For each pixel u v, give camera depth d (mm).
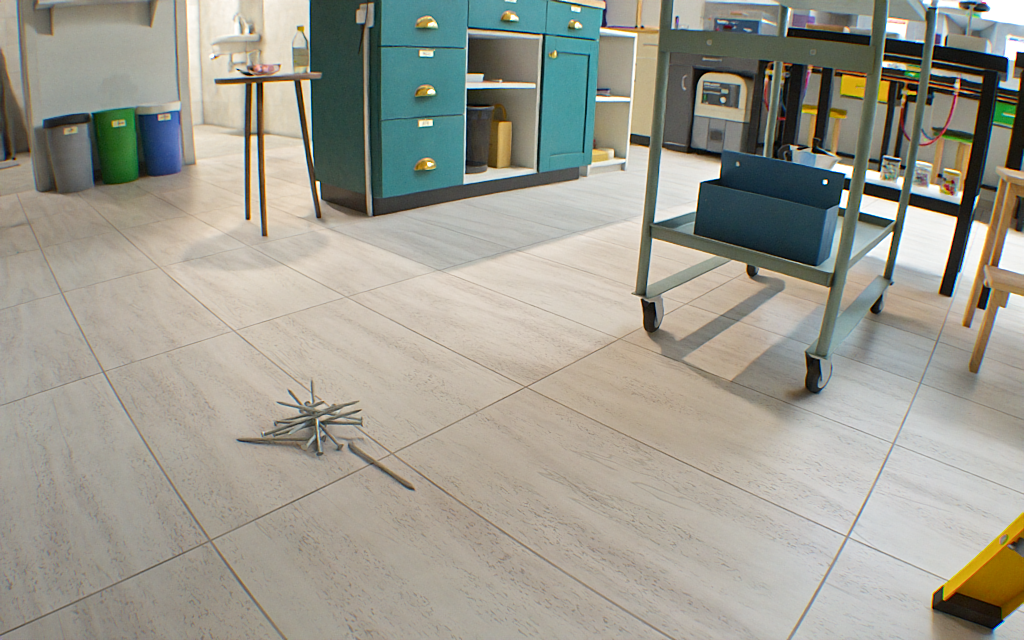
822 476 904
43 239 1938
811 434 1017
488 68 2801
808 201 1195
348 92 2173
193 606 614
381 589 677
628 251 1982
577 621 649
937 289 1809
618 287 1664
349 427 990
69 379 1049
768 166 1234
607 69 3341
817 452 966
